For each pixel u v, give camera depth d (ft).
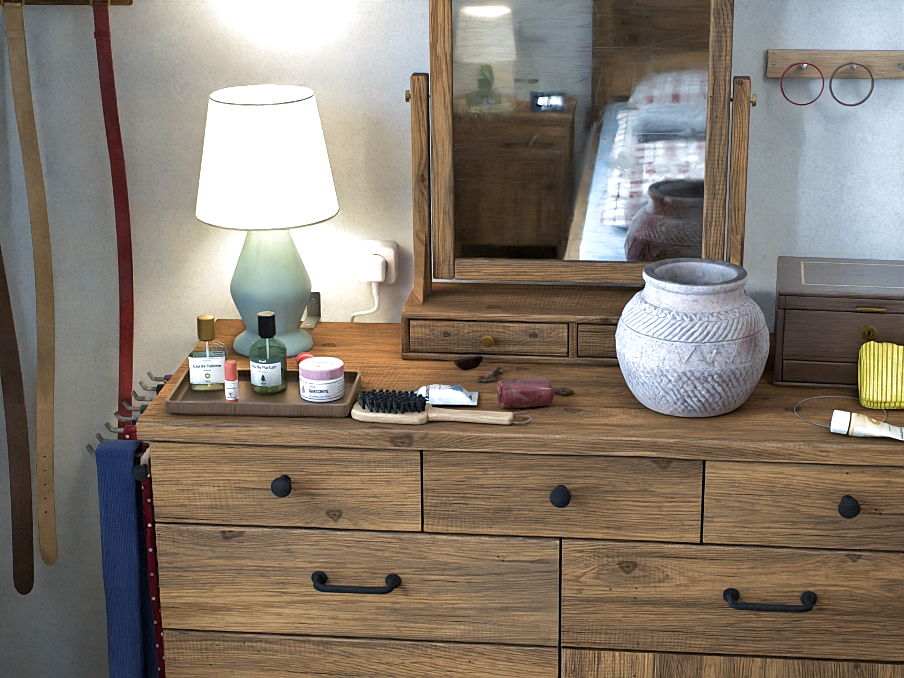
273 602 8.638
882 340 8.579
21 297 10.055
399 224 9.664
